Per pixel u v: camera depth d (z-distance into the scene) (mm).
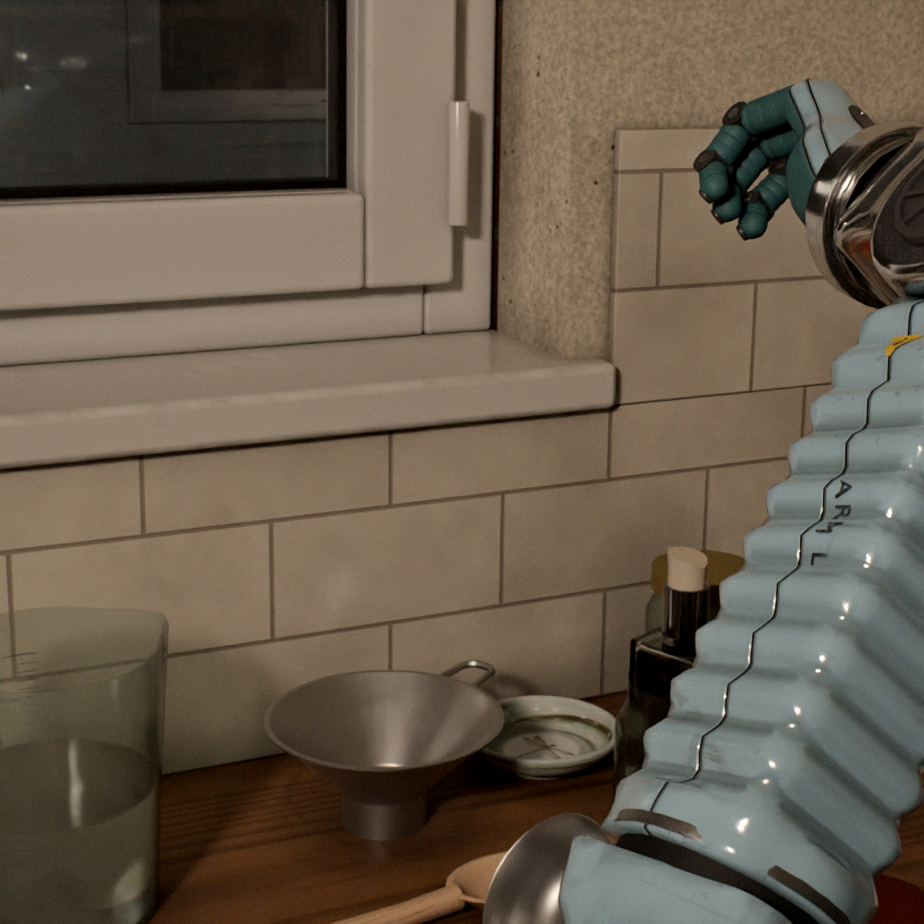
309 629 1007
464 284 1132
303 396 964
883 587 441
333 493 997
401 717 971
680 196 1065
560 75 1037
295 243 1050
